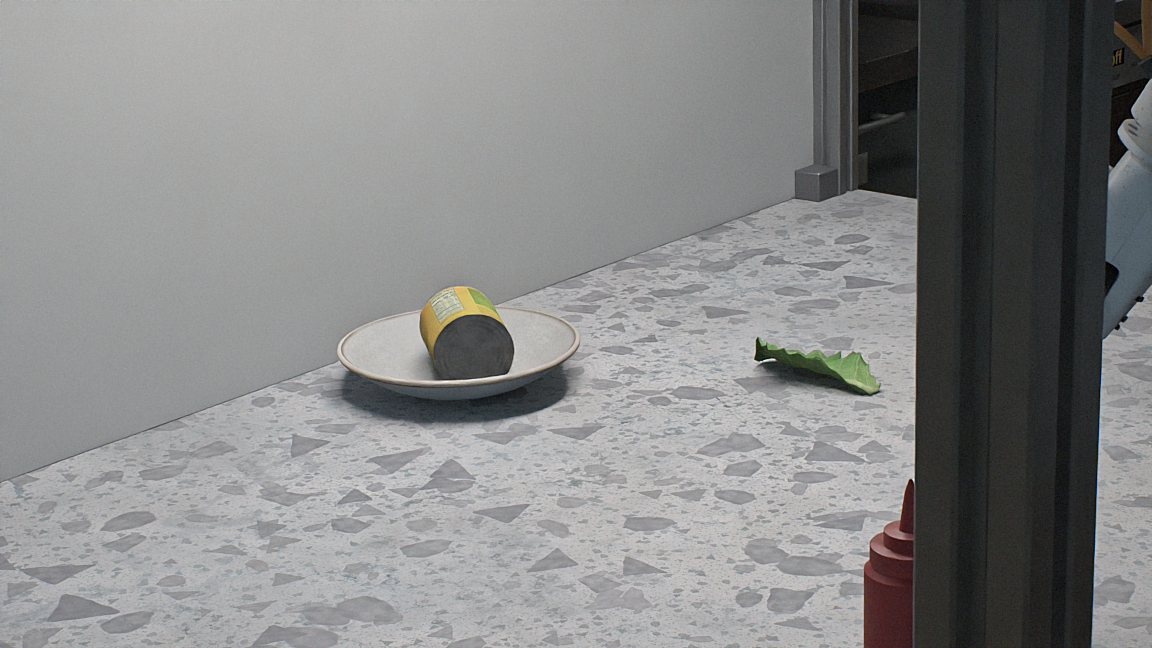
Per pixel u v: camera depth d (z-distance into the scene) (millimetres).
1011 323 638
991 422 651
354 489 1928
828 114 2770
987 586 667
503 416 2084
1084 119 635
